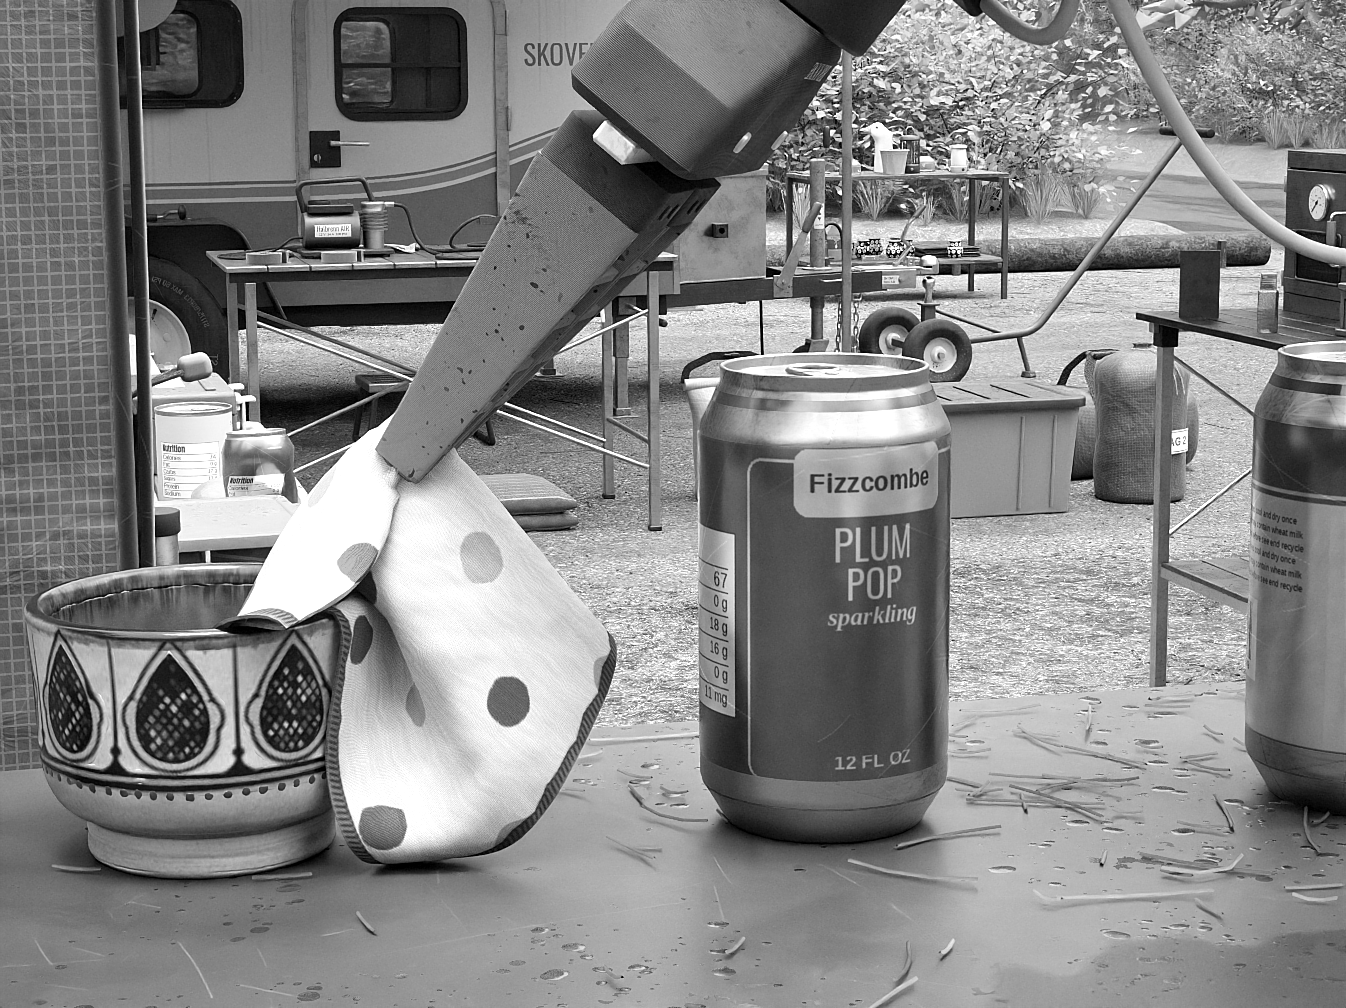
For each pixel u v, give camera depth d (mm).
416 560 645
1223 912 616
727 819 689
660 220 606
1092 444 7318
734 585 664
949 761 751
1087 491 7165
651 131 575
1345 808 691
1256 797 712
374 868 655
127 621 697
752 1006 558
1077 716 801
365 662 653
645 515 6841
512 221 607
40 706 650
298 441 8228
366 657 653
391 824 647
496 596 648
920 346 9319
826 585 653
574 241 602
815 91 648
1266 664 698
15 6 817
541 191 600
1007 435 6736
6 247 826
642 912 620
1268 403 693
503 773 645
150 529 872
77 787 641
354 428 8214
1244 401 9005
